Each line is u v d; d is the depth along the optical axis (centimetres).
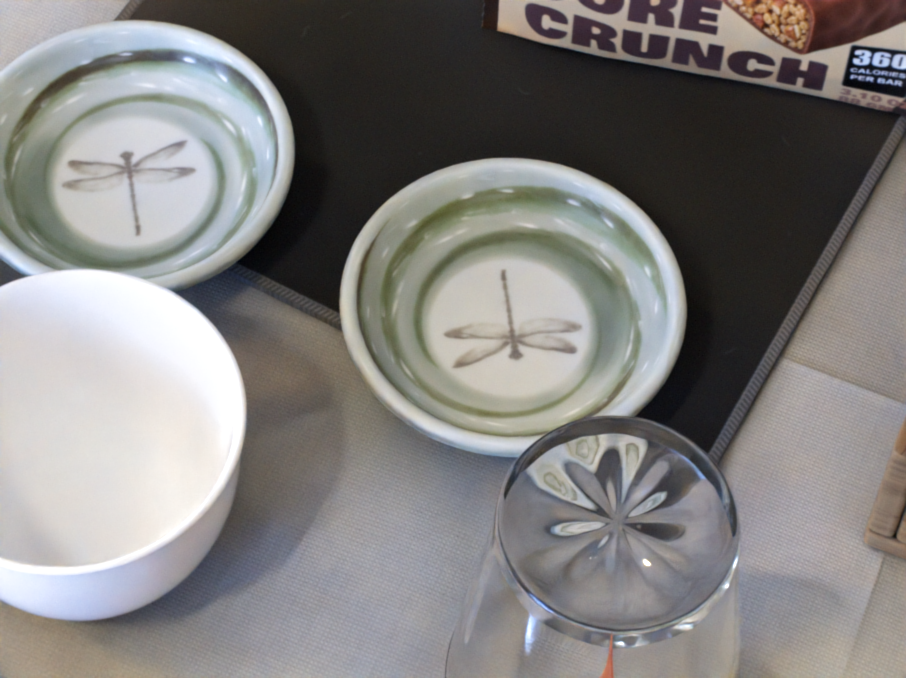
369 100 76.1
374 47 77.2
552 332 70.7
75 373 67.9
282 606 67.2
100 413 68.7
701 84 76.7
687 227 73.8
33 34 77.5
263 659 66.4
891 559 68.5
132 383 68.0
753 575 68.1
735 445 70.2
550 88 76.5
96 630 66.7
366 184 74.4
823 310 72.7
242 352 71.5
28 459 68.3
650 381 68.2
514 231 72.3
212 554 68.0
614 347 70.3
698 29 74.1
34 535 67.4
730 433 70.1
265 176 72.4
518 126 75.7
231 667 66.2
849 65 74.0
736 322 72.1
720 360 71.4
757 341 71.8
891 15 72.2
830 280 73.3
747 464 69.9
